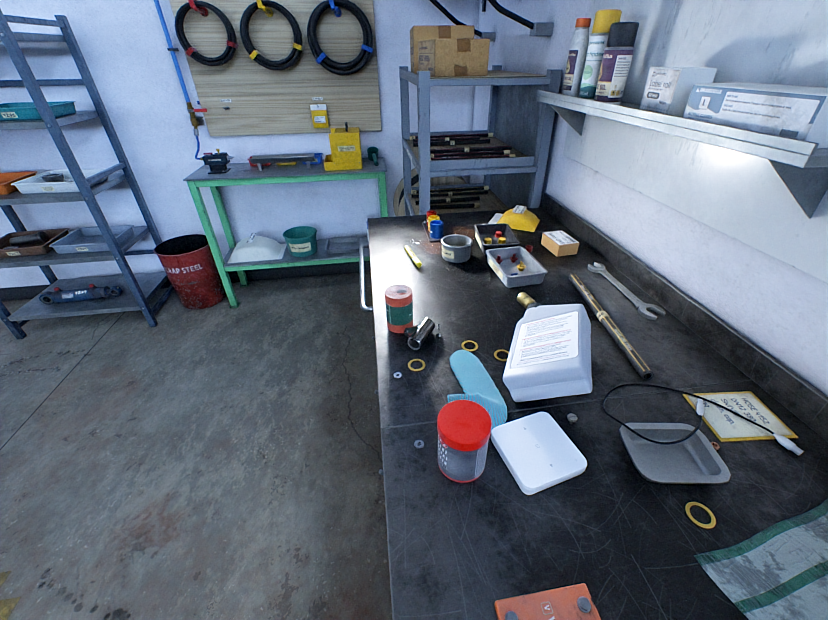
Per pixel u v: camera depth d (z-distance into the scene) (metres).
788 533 0.485
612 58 0.884
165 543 1.305
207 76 2.091
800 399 0.632
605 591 0.435
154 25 1.957
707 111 0.622
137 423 1.733
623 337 0.790
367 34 2.032
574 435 0.613
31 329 2.338
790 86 0.572
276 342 2.216
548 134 1.392
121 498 1.439
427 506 0.518
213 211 2.509
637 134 0.962
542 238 1.215
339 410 1.789
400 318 0.818
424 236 1.288
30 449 1.622
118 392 1.894
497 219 1.410
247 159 2.254
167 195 2.411
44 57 1.958
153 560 1.261
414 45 1.468
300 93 2.203
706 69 0.691
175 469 1.539
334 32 2.072
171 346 2.192
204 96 2.139
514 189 1.773
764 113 0.536
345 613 1.138
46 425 1.727
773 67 0.633
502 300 0.950
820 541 0.477
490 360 0.764
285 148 2.368
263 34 2.030
